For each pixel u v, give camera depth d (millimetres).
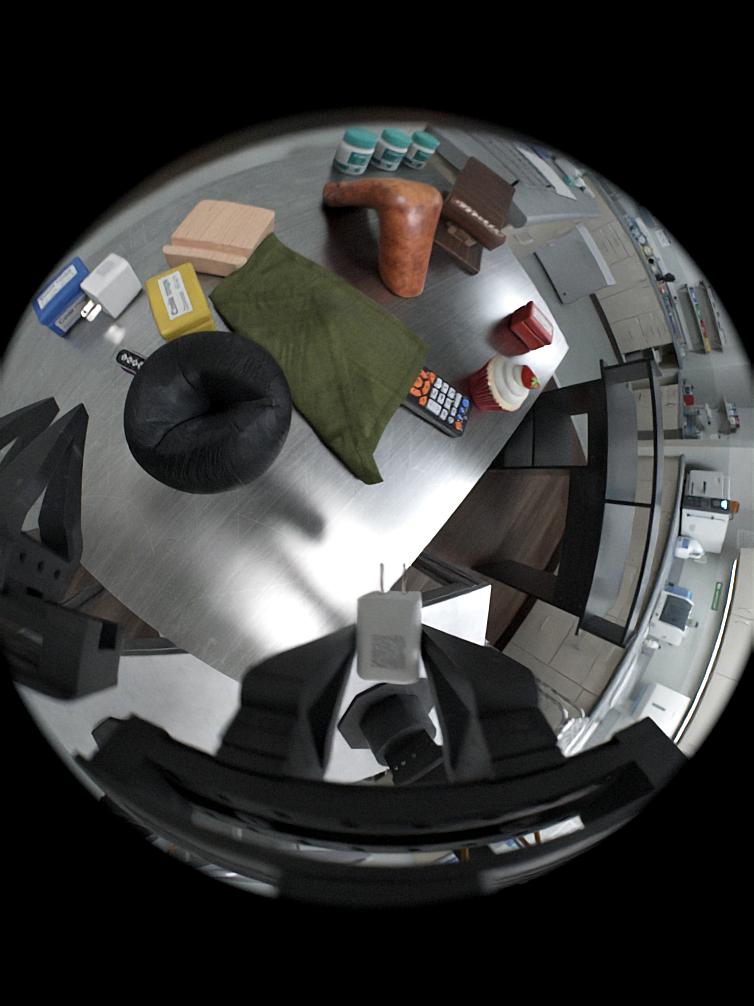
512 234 382
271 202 158
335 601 242
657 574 1054
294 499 217
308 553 227
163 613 178
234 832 310
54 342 101
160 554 175
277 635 222
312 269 191
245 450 135
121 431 151
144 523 167
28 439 54
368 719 367
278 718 52
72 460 68
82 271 77
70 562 64
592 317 1990
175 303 123
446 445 272
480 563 1499
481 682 56
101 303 102
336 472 228
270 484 207
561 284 1545
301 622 231
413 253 183
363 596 116
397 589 1280
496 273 281
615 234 1117
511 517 1569
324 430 208
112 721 205
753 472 680
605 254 1396
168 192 105
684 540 1173
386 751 318
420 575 1326
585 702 943
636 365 537
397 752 318
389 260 192
